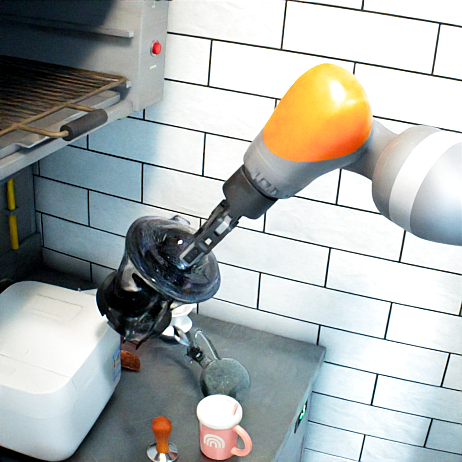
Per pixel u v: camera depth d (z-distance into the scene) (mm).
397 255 1412
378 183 834
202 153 1455
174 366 1362
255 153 948
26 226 1584
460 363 1452
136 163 1503
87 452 1072
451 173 788
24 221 1572
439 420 1514
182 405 1247
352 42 1307
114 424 1158
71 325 1126
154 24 1161
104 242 1591
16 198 1525
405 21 1271
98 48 1149
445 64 1277
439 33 1265
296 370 1409
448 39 1262
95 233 1591
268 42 1347
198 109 1426
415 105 1313
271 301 1520
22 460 1014
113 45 1140
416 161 806
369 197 1391
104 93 1153
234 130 1419
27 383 958
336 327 1499
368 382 1525
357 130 918
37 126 973
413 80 1300
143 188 1517
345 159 945
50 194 1594
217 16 1357
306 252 1462
